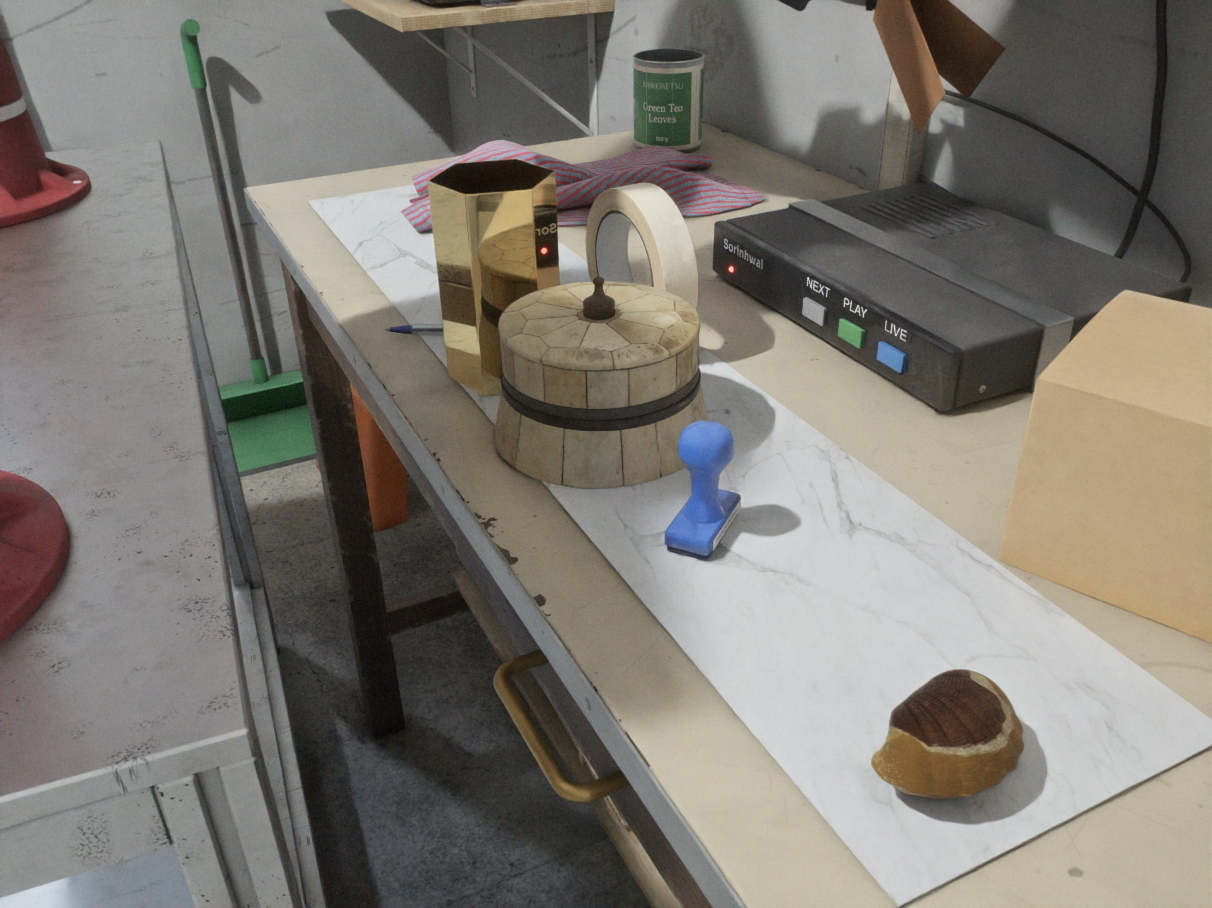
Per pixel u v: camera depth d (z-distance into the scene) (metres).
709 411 0.656
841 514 0.558
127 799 0.419
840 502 0.567
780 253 0.766
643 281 0.846
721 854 0.380
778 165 1.116
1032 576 0.513
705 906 0.461
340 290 0.841
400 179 1.097
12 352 0.729
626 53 1.431
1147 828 0.386
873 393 0.677
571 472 0.581
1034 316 0.659
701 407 0.612
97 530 0.544
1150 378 0.467
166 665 0.456
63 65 1.814
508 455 0.606
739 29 1.183
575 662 0.469
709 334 0.758
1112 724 0.427
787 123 1.147
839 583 0.508
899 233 0.798
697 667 0.461
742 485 0.583
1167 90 0.742
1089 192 0.821
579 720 0.562
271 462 2.054
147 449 0.613
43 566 0.501
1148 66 0.750
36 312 0.789
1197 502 0.448
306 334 1.120
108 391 0.677
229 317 2.144
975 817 0.389
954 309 0.675
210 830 0.441
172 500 0.566
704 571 0.518
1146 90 0.756
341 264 0.890
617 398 0.563
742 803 0.399
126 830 0.426
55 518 0.536
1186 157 0.741
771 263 0.771
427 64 2.090
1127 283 0.707
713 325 0.771
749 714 0.435
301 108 2.021
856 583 0.508
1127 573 0.482
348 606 1.327
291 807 1.165
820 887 0.367
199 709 0.433
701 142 1.179
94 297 0.812
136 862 0.974
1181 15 0.719
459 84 2.067
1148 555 0.472
